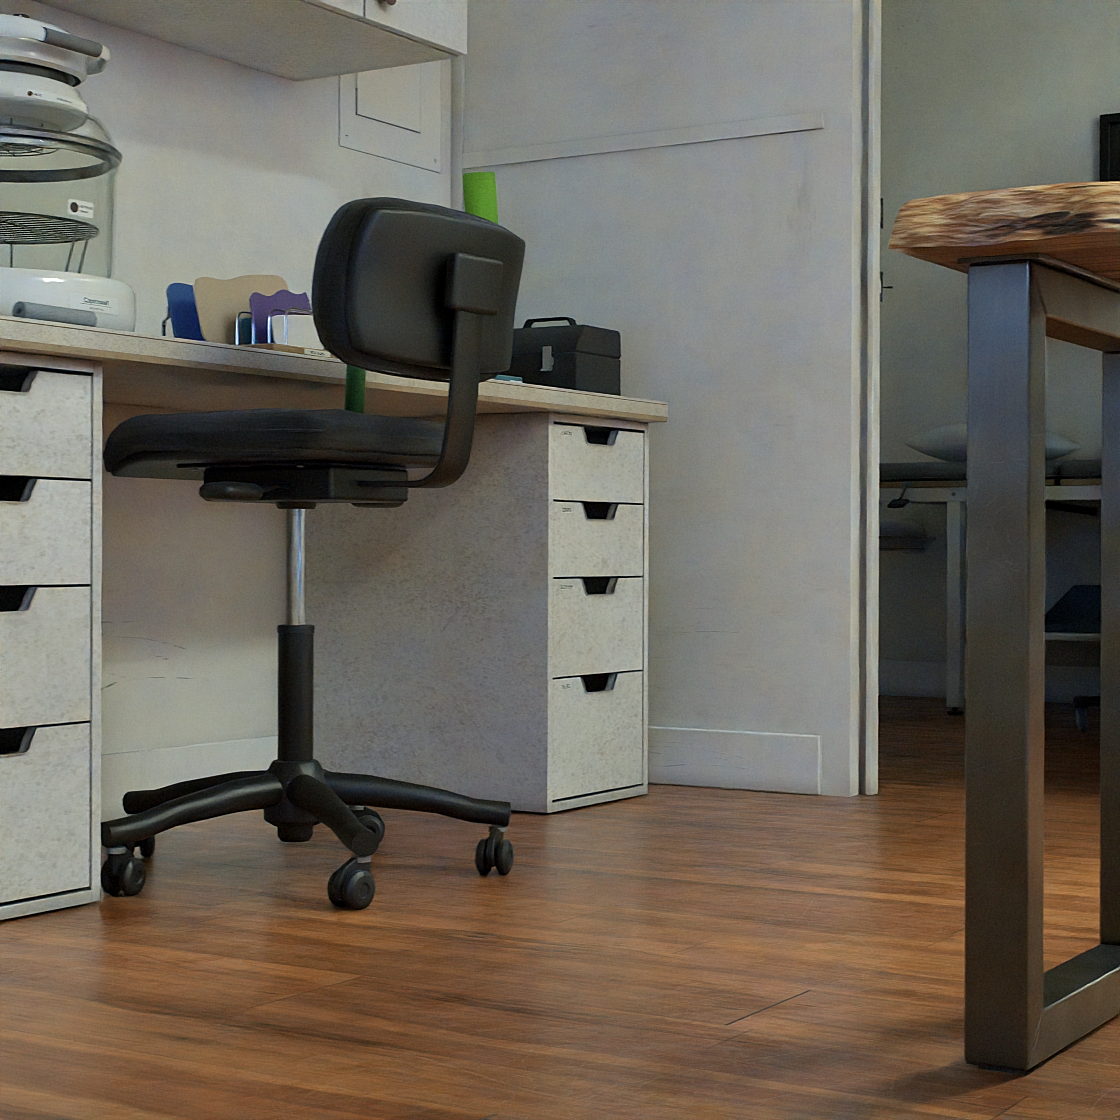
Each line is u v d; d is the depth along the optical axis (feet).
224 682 12.387
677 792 13.007
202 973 7.377
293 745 9.552
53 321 8.573
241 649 12.517
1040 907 6.052
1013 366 5.978
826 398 12.898
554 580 11.903
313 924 8.355
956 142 21.656
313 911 8.656
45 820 8.559
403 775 12.367
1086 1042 6.387
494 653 12.029
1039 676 6.037
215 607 12.317
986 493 6.020
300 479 9.254
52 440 8.583
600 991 7.101
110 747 11.579
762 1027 6.572
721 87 13.283
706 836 10.994
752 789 13.111
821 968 7.510
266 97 12.693
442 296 9.028
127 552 11.687
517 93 14.095
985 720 6.021
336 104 13.278
